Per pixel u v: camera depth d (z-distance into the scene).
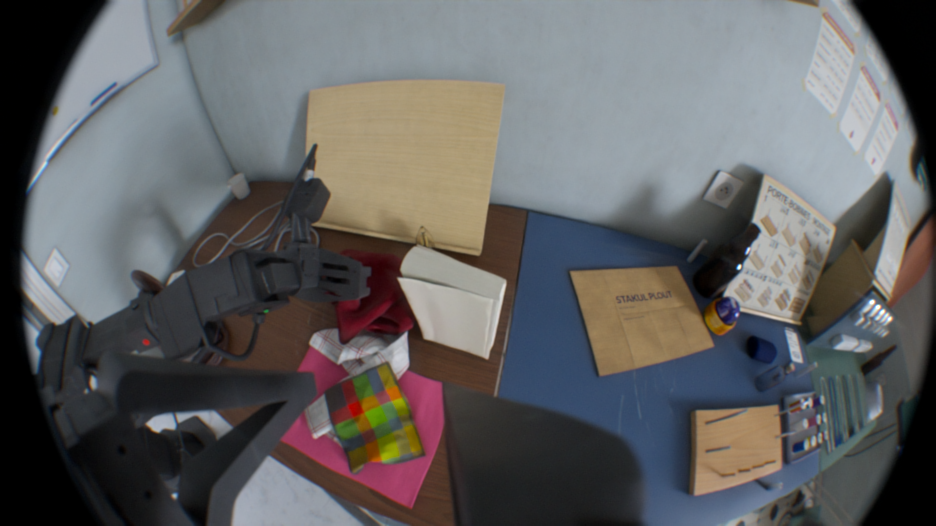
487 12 0.311
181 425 0.269
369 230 0.539
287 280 0.227
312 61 0.404
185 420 0.280
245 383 0.052
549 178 0.556
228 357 0.153
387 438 0.310
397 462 0.294
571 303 0.463
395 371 0.361
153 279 0.211
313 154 0.252
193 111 0.449
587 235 0.572
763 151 0.317
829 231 0.292
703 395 0.343
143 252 0.390
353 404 0.325
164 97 0.308
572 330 0.430
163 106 0.320
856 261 0.240
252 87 0.448
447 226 0.511
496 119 0.415
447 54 0.385
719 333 0.411
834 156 0.196
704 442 0.278
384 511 0.249
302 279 0.243
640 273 0.505
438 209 0.500
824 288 0.389
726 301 0.392
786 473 0.189
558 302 0.463
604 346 0.407
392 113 0.436
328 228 0.561
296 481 0.288
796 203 0.315
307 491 0.281
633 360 0.390
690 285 0.495
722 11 0.169
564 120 0.444
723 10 0.166
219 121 0.536
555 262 0.520
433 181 0.479
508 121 0.474
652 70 0.315
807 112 0.191
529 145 0.505
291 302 0.437
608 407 0.348
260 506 0.238
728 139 0.343
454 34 0.352
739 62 0.222
